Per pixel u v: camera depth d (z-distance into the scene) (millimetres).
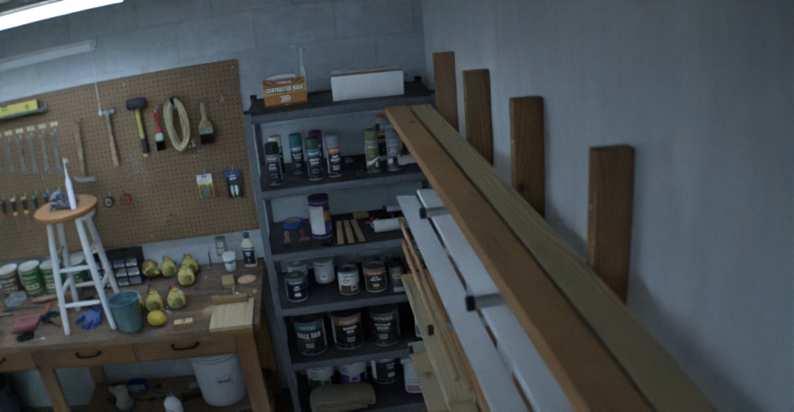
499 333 1814
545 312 1163
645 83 1160
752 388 901
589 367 990
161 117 3226
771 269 840
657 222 1190
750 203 880
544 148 1779
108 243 3406
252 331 2883
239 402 3466
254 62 3235
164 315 2920
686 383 916
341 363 3391
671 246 1144
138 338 2840
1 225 3250
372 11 3243
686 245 1088
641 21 1130
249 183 3430
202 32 3133
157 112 3173
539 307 1181
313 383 3703
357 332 3448
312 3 3182
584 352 1031
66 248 2933
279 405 3764
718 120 937
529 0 1713
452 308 1997
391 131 3083
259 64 3243
